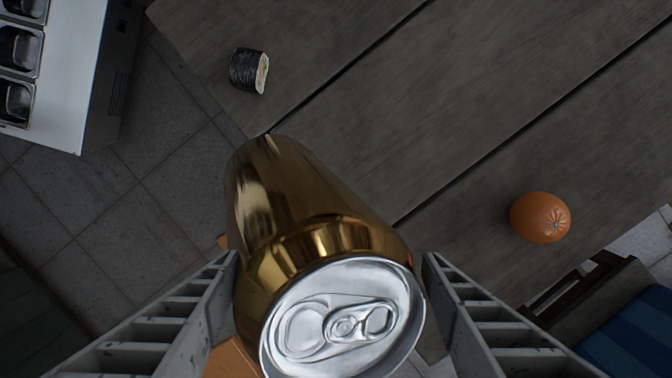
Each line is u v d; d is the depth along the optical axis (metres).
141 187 1.382
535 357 0.071
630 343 0.739
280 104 0.407
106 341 0.073
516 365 0.071
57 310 1.355
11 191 1.401
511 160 0.409
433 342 0.447
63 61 1.114
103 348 0.071
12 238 1.432
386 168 0.415
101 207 1.400
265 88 0.405
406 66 0.397
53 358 1.228
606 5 0.380
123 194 1.389
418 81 0.399
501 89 0.398
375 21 0.391
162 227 1.405
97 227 1.413
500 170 0.412
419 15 0.388
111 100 1.315
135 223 1.405
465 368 0.080
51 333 1.279
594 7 0.381
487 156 0.422
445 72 0.397
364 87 0.402
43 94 1.132
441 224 0.423
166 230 1.406
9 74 1.125
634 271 0.802
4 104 1.192
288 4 0.390
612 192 0.411
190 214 1.393
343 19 0.391
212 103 1.324
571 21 0.384
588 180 0.410
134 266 1.434
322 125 0.410
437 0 0.386
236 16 0.394
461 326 0.083
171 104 1.329
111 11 1.108
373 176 0.417
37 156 1.376
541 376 0.073
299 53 0.398
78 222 1.412
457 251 0.428
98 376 0.064
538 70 0.393
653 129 0.399
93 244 1.425
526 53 0.391
